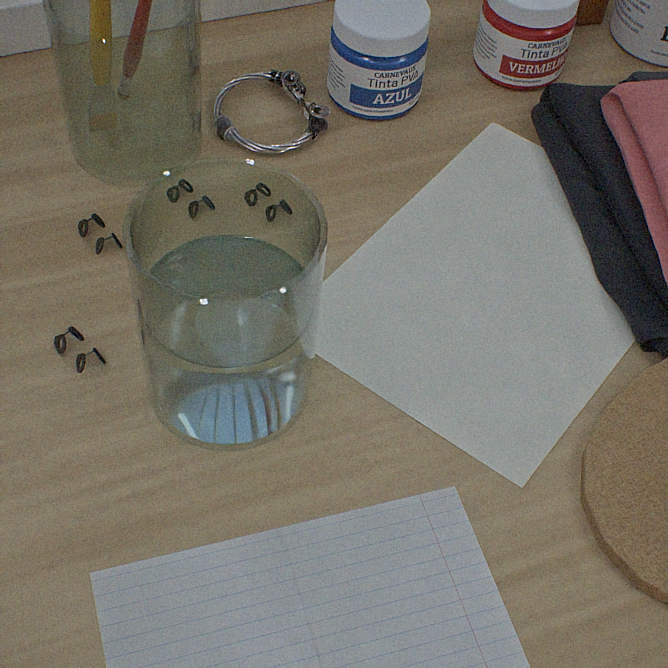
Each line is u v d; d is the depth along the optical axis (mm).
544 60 673
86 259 581
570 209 628
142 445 512
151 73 679
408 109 667
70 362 539
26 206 602
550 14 647
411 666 454
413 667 454
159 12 696
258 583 473
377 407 534
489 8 669
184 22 708
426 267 593
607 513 495
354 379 544
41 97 659
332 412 531
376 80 639
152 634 456
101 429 516
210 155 637
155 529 486
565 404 542
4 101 655
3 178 615
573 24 669
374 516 497
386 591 474
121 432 516
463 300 580
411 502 502
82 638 453
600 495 501
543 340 567
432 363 553
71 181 617
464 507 503
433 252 600
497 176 641
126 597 465
